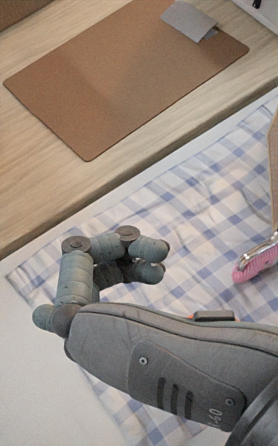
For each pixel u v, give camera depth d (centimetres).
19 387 56.3
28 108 75.9
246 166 66.5
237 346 15.4
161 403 17.0
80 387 55.5
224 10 81.2
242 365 15.1
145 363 16.5
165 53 77.8
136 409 53.6
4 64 81.3
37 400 55.4
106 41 80.6
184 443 51.6
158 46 78.7
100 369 18.0
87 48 80.3
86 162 70.0
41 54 81.4
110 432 52.9
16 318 60.3
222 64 75.3
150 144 70.2
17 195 68.7
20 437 53.8
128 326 17.1
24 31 84.6
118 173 68.5
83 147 70.9
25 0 83.5
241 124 69.8
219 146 68.5
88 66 78.4
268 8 74.3
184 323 17.0
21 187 69.3
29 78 78.7
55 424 54.0
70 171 69.6
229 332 15.9
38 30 84.3
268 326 15.8
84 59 79.2
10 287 62.3
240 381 15.1
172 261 61.3
